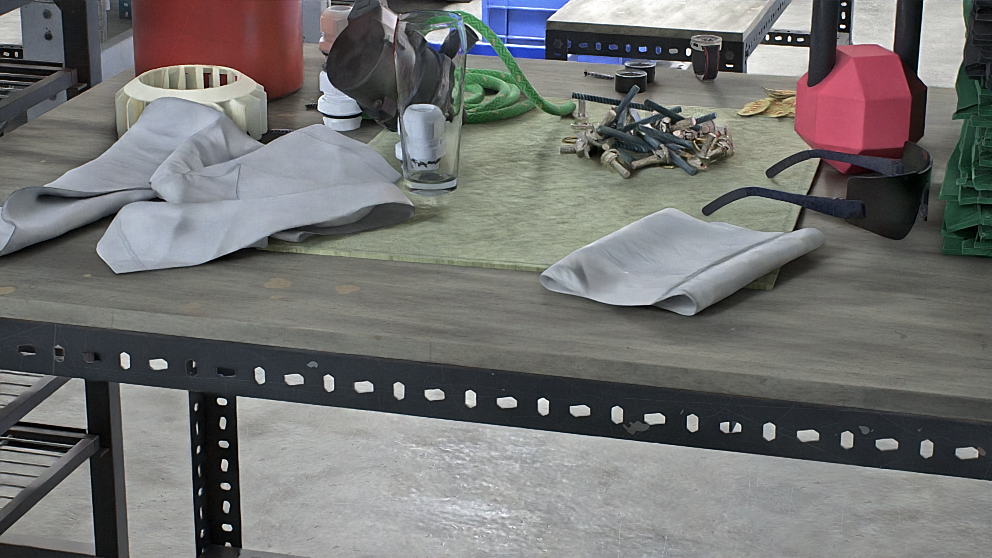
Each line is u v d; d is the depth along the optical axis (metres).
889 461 1.448
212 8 2.052
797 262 1.668
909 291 1.607
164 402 3.408
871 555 2.919
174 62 2.075
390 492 3.101
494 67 2.235
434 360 1.515
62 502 3.069
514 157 1.918
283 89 2.111
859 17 5.935
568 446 3.252
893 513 3.040
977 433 1.426
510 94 2.082
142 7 2.082
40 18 4.030
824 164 1.912
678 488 3.115
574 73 2.213
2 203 1.803
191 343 1.563
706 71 2.164
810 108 1.866
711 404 1.470
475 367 1.510
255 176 1.783
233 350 1.556
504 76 2.134
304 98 2.119
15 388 3.460
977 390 1.429
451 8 6.031
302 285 1.617
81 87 2.376
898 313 1.564
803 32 5.190
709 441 1.479
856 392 1.440
